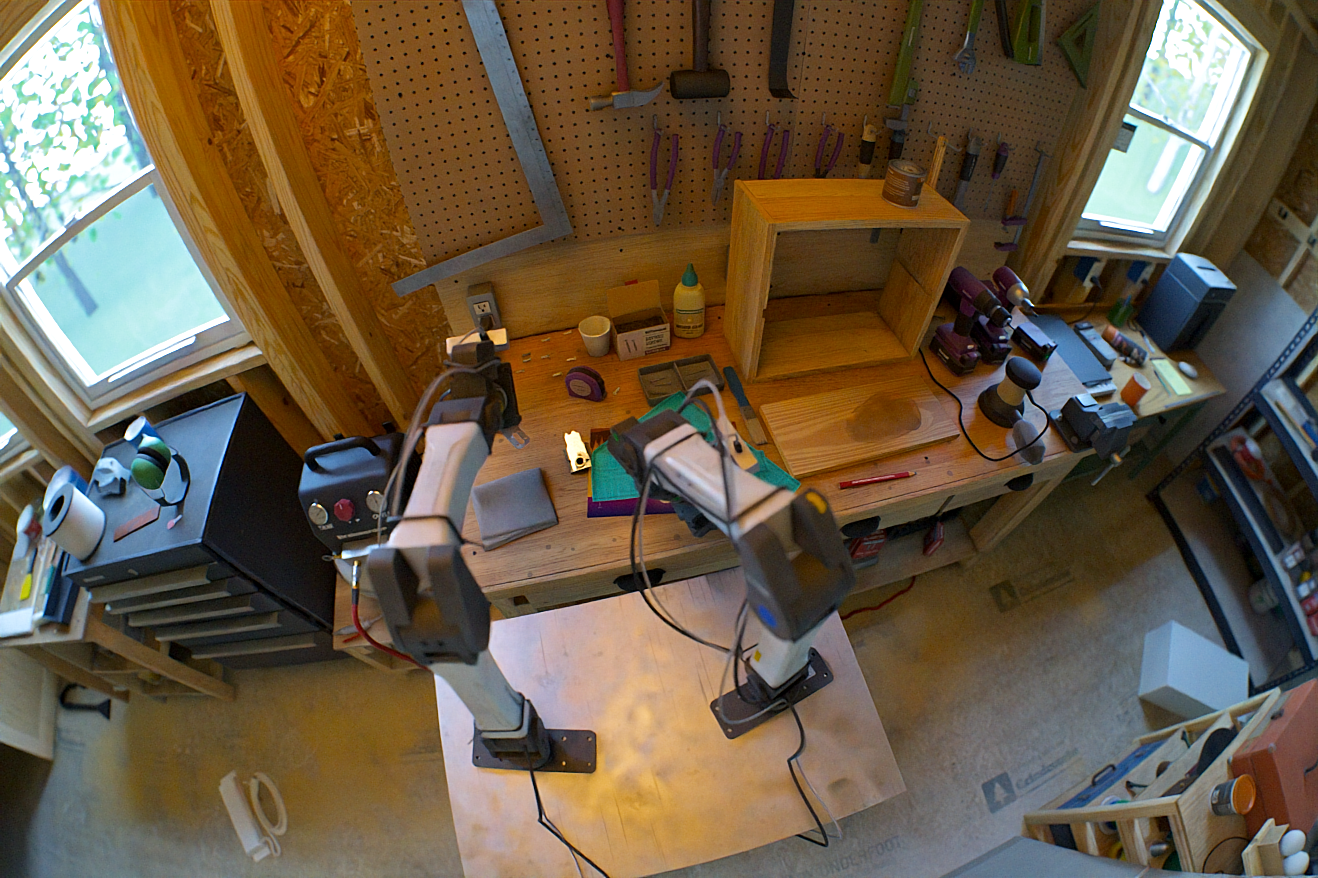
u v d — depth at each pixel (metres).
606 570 0.879
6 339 0.516
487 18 0.586
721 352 1.186
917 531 1.710
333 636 1.284
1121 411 0.967
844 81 0.840
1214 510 1.910
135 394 0.931
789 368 1.135
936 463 1.018
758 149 0.947
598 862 0.624
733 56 0.767
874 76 0.836
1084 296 1.610
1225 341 1.736
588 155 0.878
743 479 0.500
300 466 1.264
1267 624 1.515
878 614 1.748
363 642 1.224
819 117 0.905
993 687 1.575
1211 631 1.614
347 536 1.075
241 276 0.823
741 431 1.053
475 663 0.470
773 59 0.759
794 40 0.754
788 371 1.129
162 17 0.353
